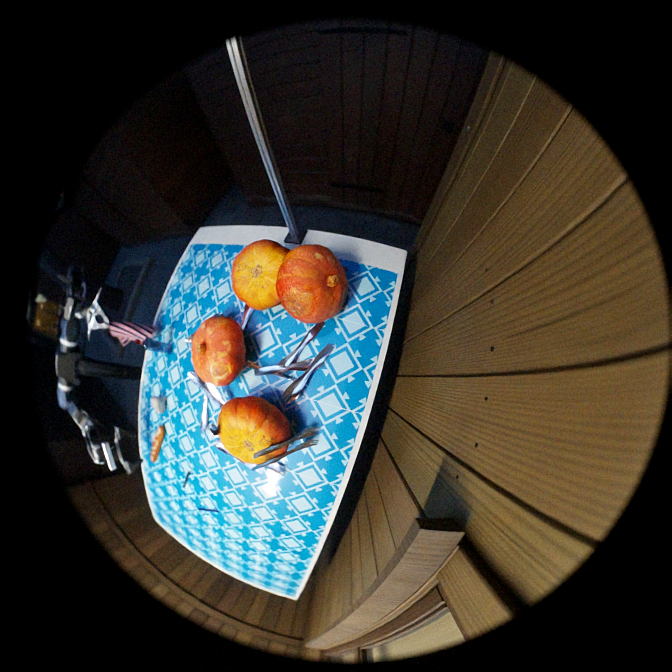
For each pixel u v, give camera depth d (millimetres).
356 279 493
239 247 521
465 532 99
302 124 662
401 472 338
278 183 308
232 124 539
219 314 474
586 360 57
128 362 1222
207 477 373
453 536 93
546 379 96
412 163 870
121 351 1198
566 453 50
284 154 933
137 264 1412
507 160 117
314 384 440
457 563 66
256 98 93
